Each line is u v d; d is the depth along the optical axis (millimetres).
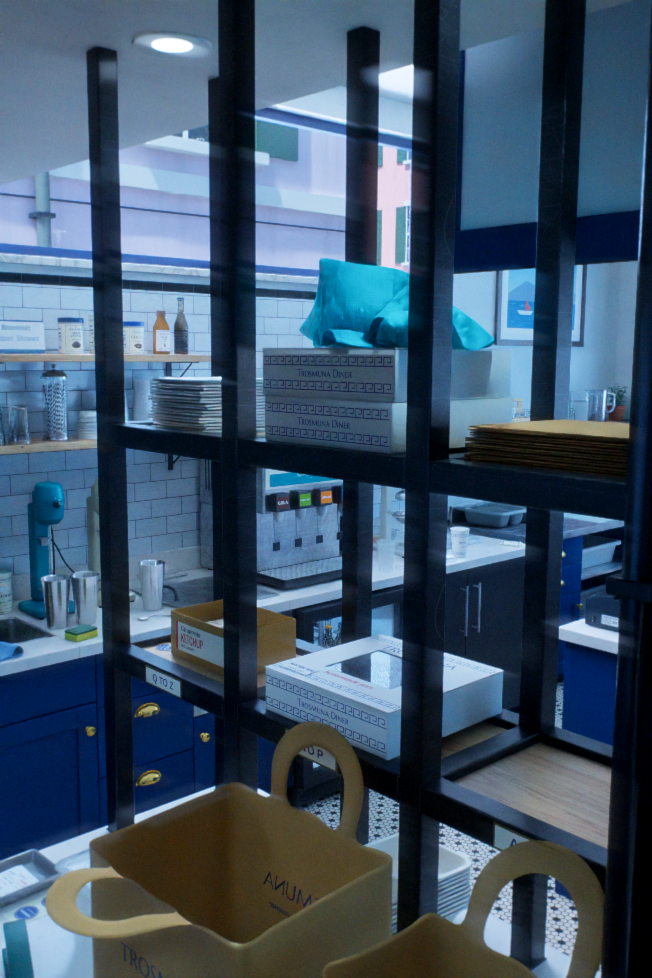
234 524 1473
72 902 1096
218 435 1504
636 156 1499
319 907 1129
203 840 1405
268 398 1416
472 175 1736
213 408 1635
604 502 993
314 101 4415
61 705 3115
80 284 3728
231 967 1053
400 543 4706
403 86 4512
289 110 4373
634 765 604
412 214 1150
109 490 1751
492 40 1600
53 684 3087
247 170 1408
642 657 594
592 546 5899
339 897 1153
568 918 3163
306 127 4489
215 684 1596
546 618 1379
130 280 3874
